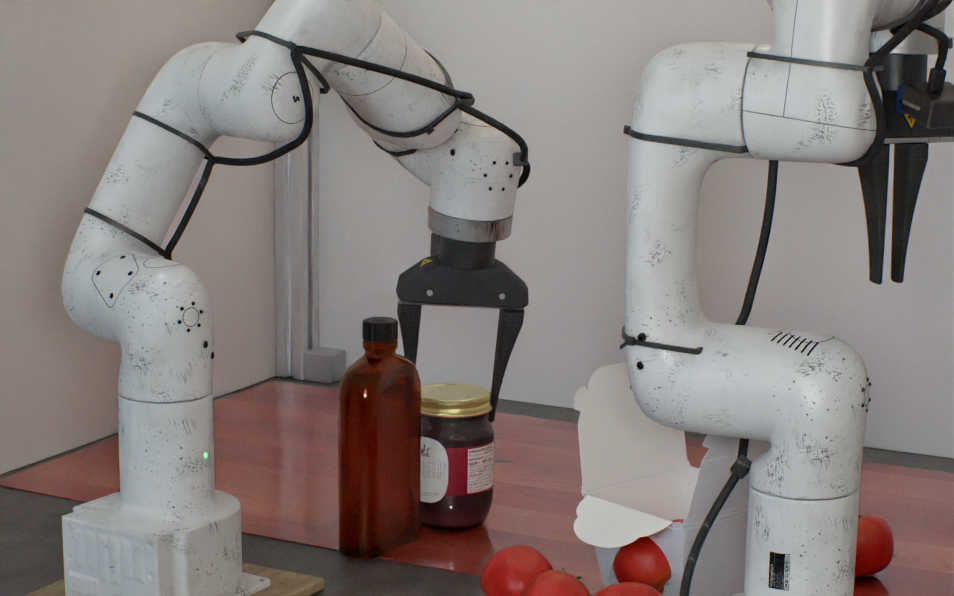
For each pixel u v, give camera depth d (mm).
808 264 2309
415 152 1948
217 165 2458
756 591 1492
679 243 1487
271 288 2588
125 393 1724
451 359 2540
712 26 2316
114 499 1783
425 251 2532
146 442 1721
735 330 1491
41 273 2188
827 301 2305
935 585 1839
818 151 1426
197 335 1715
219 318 2494
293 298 2584
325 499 2092
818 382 1447
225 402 2477
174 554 1699
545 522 2025
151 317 1698
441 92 1819
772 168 1507
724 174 2338
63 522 1731
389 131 1849
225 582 1748
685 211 1486
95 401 2293
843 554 1477
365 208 2562
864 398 1462
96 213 1800
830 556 1470
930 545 1955
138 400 1717
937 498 2109
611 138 2395
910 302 2260
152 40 2319
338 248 2589
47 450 2225
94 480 2142
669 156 1462
